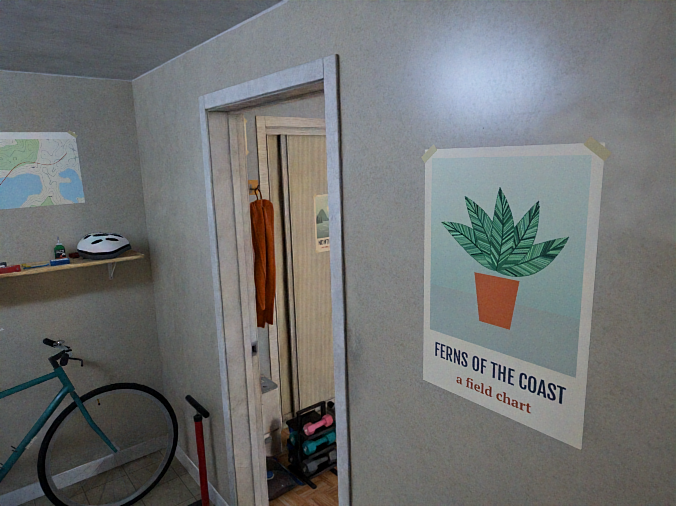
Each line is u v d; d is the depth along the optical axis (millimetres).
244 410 2276
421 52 1085
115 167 2710
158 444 3053
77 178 2595
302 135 3112
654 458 815
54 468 2695
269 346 3089
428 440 1236
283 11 1479
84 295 2687
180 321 2615
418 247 1172
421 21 1073
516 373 1003
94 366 2766
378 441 1399
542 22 863
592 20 798
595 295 855
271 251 2873
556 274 905
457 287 1094
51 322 2599
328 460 2753
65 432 2709
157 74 2384
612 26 776
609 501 886
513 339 997
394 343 1287
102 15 1562
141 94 2612
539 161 901
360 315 1385
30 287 2518
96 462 2828
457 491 1181
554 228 896
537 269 934
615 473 870
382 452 1391
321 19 1342
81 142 2588
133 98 2727
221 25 1712
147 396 2601
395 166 1196
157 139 2510
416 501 1304
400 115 1160
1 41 1834
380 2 1161
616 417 855
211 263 2177
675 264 752
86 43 1899
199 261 2285
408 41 1110
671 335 770
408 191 1173
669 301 765
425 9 1060
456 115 1034
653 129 751
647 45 742
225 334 2164
